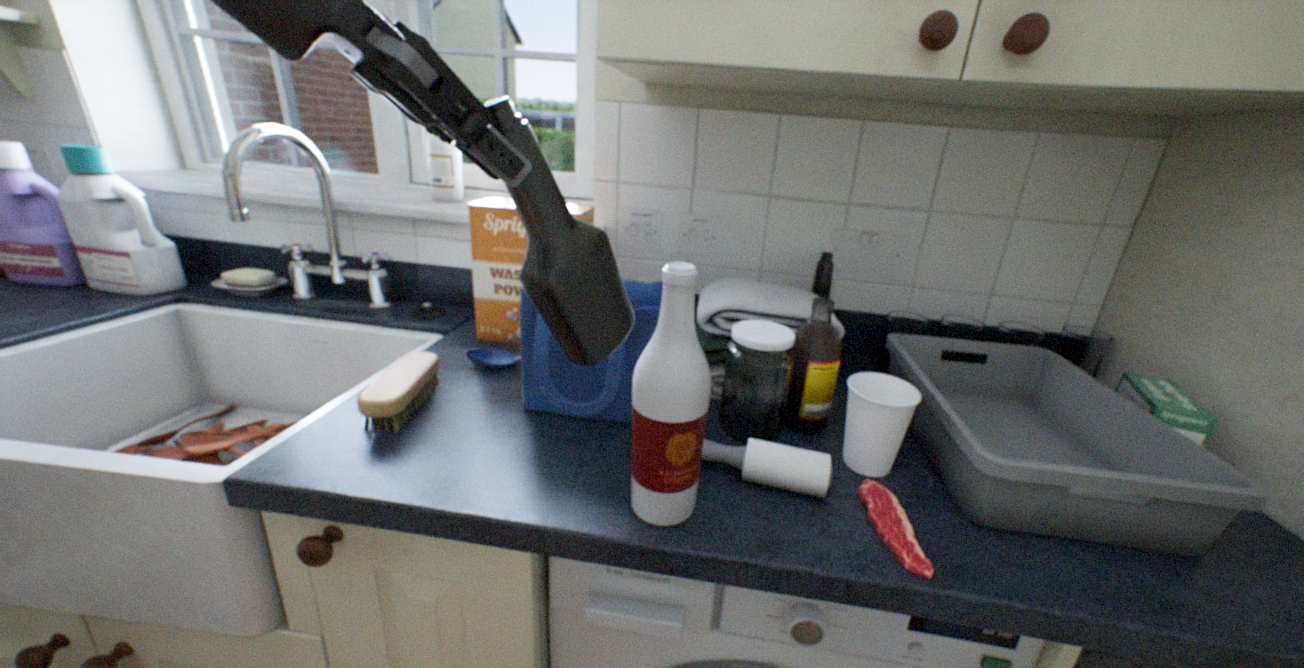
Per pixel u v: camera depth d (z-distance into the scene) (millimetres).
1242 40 561
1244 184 735
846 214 971
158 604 668
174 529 616
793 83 748
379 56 269
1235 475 554
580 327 405
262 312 1054
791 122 928
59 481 609
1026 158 899
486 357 891
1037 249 946
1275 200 694
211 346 1065
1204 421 669
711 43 624
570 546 539
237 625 665
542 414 745
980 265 968
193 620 672
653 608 617
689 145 965
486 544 554
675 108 946
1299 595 537
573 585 635
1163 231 853
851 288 1014
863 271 999
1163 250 849
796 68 621
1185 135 838
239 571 635
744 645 646
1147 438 656
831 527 569
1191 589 529
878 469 656
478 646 655
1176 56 572
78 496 615
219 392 1101
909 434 767
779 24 608
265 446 650
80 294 1039
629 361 712
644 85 947
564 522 546
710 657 661
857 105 912
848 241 984
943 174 924
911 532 557
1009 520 576
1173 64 574
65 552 653
